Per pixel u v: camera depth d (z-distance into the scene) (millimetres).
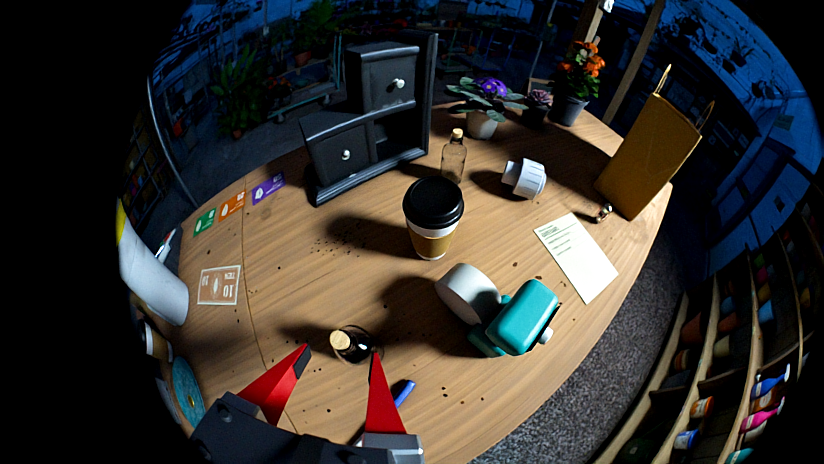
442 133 483
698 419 369
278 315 200
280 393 62
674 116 257
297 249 261
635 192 395
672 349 1029
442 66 2974
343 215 312
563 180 464
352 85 270
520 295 181
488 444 168
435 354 229
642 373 1014
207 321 135
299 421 128
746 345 440
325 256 268
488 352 217
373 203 336
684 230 2107
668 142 291
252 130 1745
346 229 299
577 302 299
